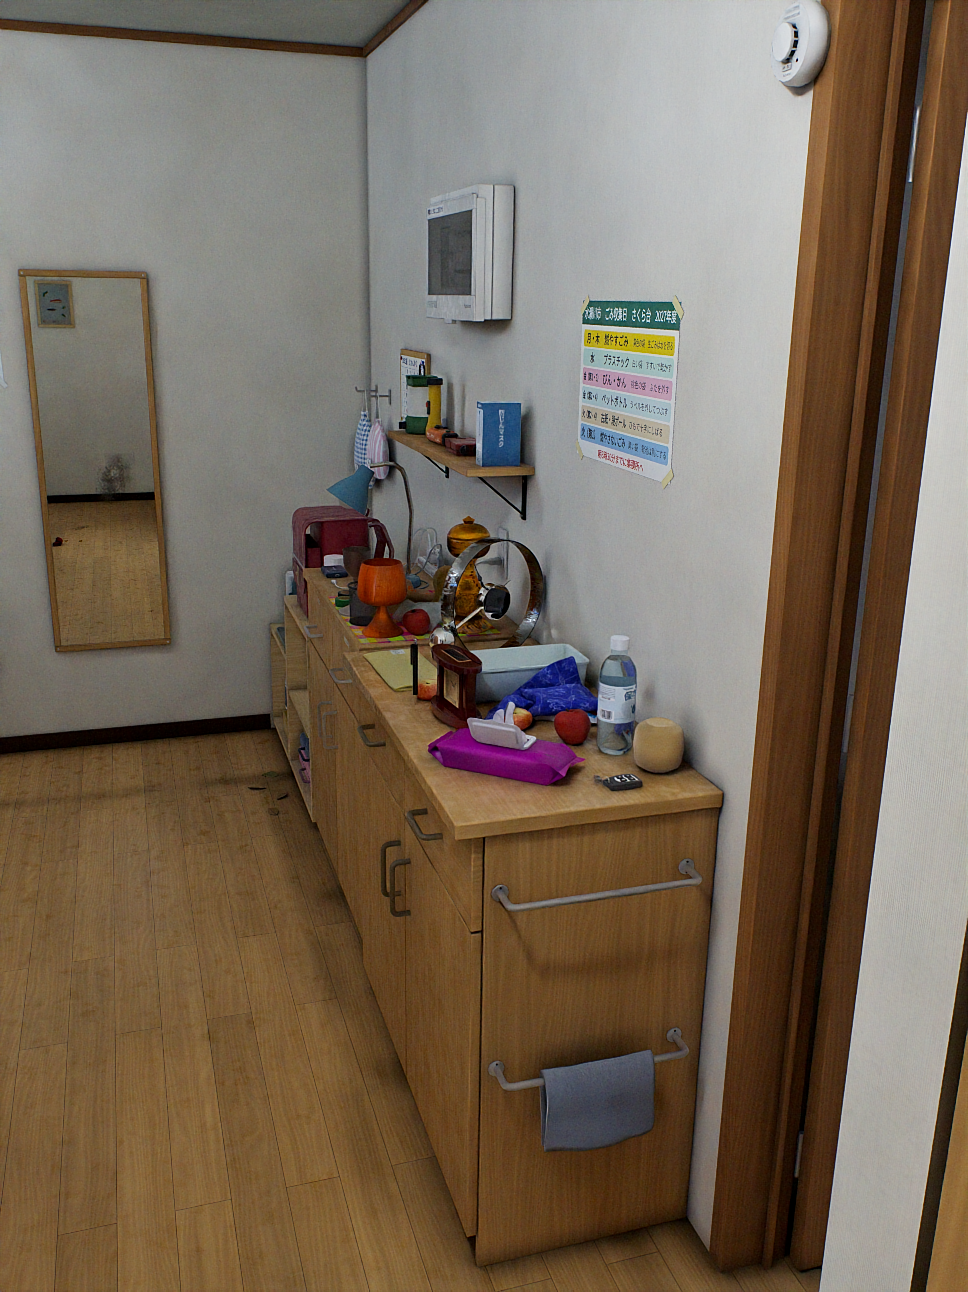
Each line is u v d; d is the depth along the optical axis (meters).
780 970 1.950
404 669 2.562
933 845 0.552
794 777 1.843
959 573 0.521
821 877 1.919
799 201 1.632
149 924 3.251
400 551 4.182
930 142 1.560
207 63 3.988
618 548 2.322
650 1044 2.091
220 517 4.440
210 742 4.579
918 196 1.591
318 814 3.669
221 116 4.048
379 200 4.095
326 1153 2.394
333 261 4.299
